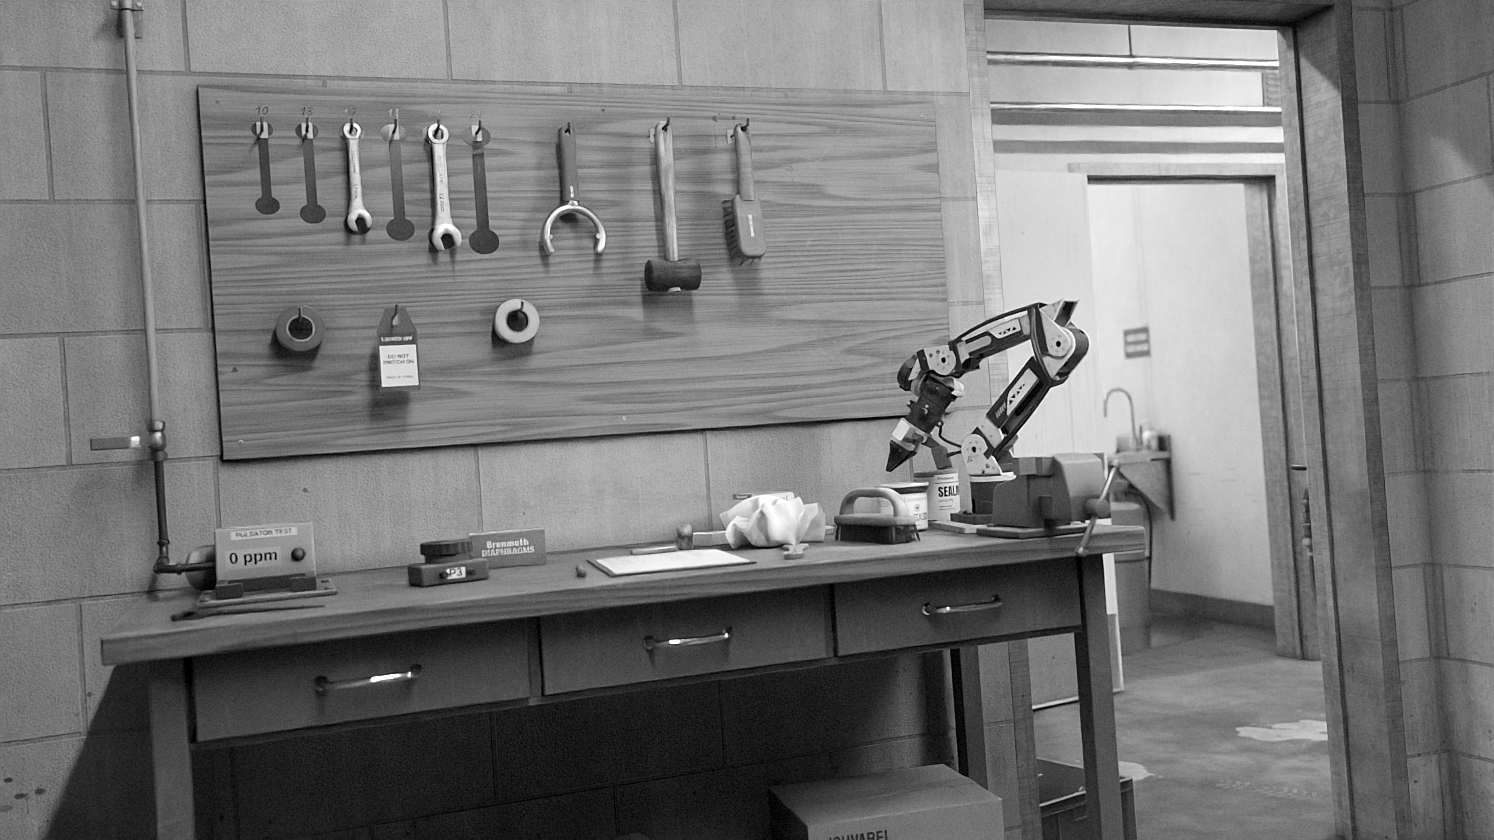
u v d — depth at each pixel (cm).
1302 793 379.0
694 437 268.2
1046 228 516.6
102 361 232.8
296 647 188.3
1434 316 325.4
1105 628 233.0
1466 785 325.6
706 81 271.4
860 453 280.3
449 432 250.5
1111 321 753.7
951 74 290.3
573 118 260.3
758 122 273.2
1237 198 651.9
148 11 237.1
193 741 185.8
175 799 182.8
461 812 250.6
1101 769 231.8
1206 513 687.4
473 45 255.9
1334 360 332.5
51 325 230.4
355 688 190.8
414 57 252.1
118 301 233.9
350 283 245.4
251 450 238.8
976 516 243.7
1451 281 320.3
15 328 228.5
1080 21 319.4
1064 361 237.1
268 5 243.8
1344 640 335.2
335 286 244.5
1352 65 327.2
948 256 288.7
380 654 192.0
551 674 200.1
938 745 284.1
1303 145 337.8
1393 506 327.2
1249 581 660.4
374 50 249.7
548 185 258.2
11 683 226.7
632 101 264.4
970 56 292.0
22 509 228.0
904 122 284.4
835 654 217.1
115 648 175.6
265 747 239.6
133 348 234.5
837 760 276.3
